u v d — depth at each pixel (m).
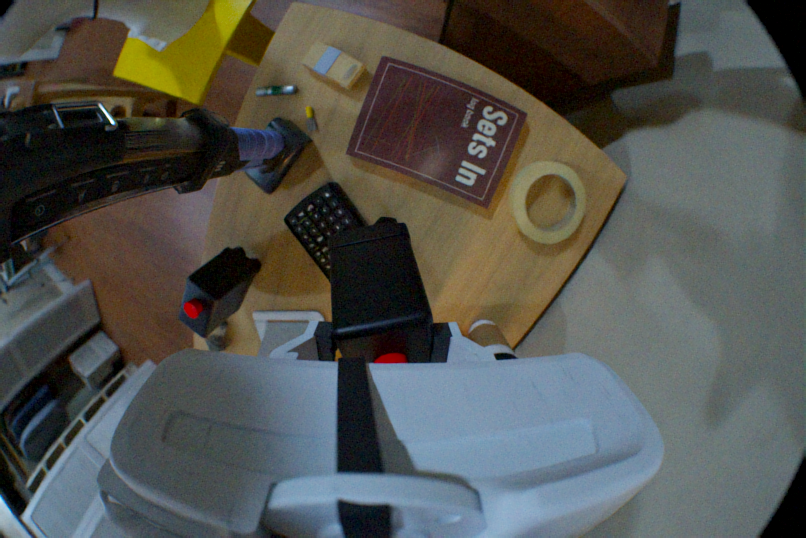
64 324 1.331
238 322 0.452
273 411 0.082
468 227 0.343
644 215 0.252
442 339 0.140
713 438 0.078
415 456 0.070
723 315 0.113
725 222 0.124
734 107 0.084
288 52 0.271
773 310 0.055
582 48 0.258
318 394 0.091
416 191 0.333
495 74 0.260
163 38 0.271
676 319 0.170
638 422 0.057
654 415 0.151
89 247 1.478
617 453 0.052
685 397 0.127
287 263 0.393
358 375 0.096
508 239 0.342
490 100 0.264
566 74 0.364
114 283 1.574
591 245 0.346
